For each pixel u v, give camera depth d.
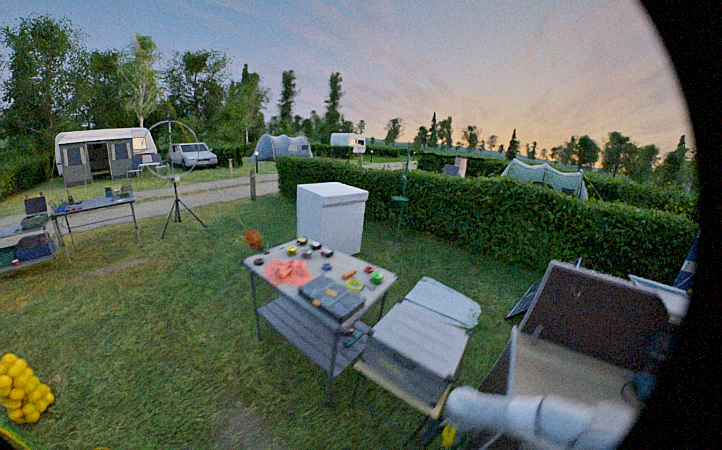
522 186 2.118
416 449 0.761
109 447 0.625
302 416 0.972
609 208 1.451
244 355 1.354
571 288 0.520
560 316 0.549
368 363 0.884
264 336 1.537
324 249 1.379
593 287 0.466
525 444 0.321
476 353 1.282
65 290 1.627
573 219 1.752
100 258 2.310
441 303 1.844
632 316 0.365
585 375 0.409
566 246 1.825
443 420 0.650
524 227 2.196
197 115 24.850
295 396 1.088
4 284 1.440
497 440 0.376
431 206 3.027
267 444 0.814
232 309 1.789
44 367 0.877
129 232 3.176
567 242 1.811
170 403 0.934
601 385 0.357
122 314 1.532
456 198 2.657
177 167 12.197
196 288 2.005
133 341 1.302
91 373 0.970
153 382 1.037
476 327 1.501
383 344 0.804
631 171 22.069
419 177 3.049
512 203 2.165
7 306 1.206
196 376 1.141
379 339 0.818
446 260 2.650
